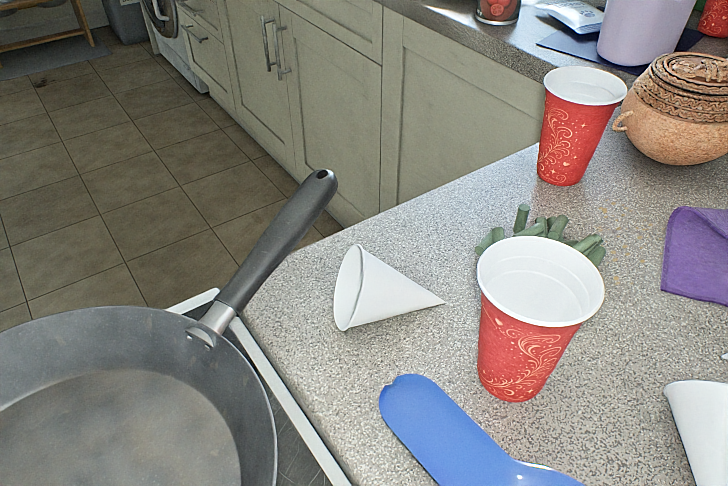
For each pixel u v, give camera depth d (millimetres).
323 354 445
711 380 423
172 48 2778
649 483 365
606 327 462
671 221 553
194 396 424
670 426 395
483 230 554
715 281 492
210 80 2377
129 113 2570
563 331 338
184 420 409
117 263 1832
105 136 2423
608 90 569
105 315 433
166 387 430
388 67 1232
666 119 577
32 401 422
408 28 1121
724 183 607
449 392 418
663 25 772
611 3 784
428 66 1127
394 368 434
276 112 1911
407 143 1302
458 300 486
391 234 552
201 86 2652
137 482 375
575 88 589
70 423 408
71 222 1991
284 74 1713
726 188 601
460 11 997
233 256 1850
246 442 381
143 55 3044
